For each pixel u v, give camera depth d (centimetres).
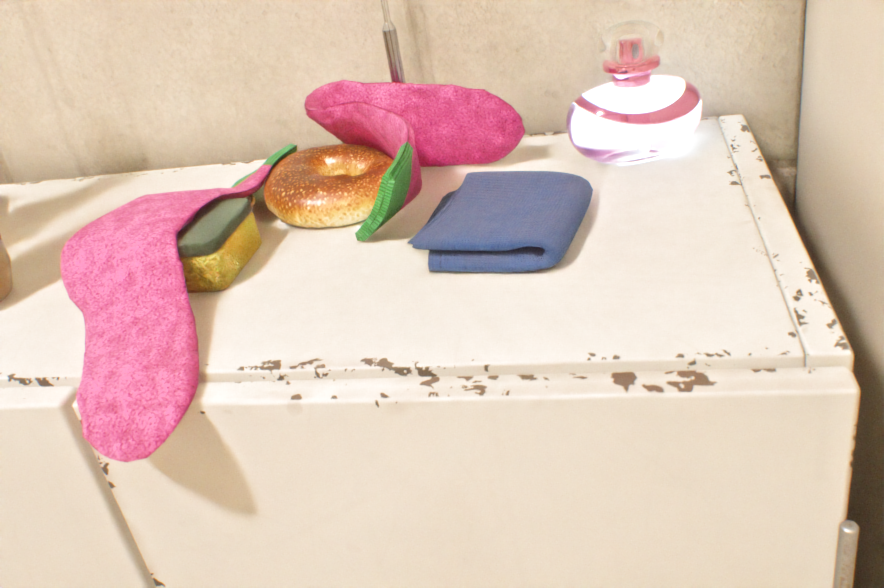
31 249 57.9
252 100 65.9
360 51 62.2
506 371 36.3
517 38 59.5
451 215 47.2
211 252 45.8
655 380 33.8
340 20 61.3
